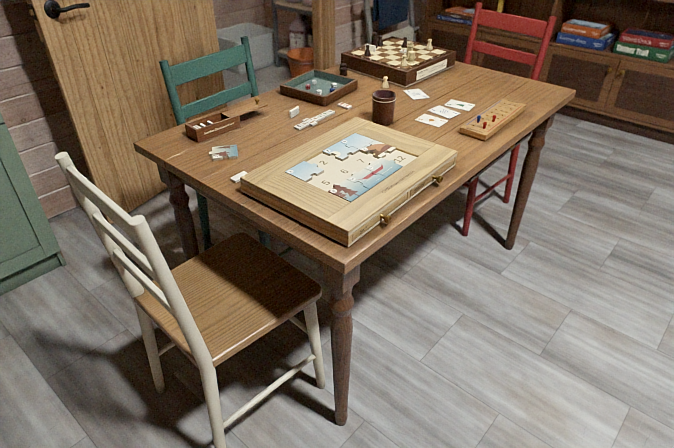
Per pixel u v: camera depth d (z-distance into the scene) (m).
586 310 1.924
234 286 1.402
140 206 2.527
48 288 2.043
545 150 2.986
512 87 1.824
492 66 3.560
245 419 1.557
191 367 1.718
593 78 3.144
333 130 1.432
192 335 1.100
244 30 4.391
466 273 2.101
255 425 1.540
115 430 1.529
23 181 1.866
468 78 1.902
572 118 3.354
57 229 2.373
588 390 1.633
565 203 2.524
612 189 2.628
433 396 1.619
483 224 2.383
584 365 1.714
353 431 1.521
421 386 1.650
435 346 1.786
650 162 2.860
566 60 3.204
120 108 2.243
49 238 2.032
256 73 4.111
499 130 1.534
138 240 0.905
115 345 1.799
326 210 1.103
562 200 2.546
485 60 3.575
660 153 2.946
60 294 2.014
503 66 3.505
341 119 1.607
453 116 1.616
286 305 1.340
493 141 1.474
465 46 3.630
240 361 1.738
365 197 1.145
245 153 1.423
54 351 1.779
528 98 1.738
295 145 1.461
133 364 1.730
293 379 1.676
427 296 1.991
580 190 2.622
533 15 3.514
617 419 1.548
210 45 2.627
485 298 1.980
